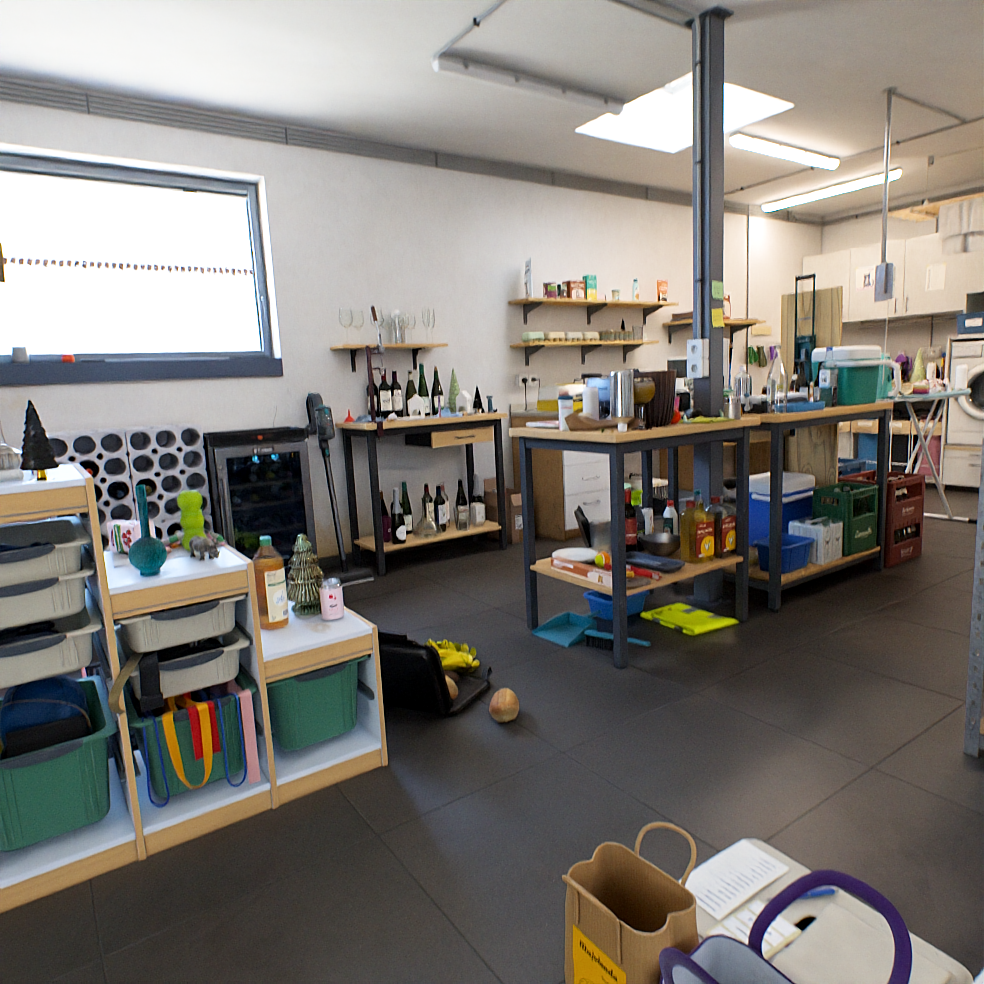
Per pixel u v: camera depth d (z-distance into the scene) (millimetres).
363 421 3992
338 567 4296
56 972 1350
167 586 1641
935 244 5861
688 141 4600
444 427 4200
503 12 2816
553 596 3519
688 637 2890
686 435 2695
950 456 5713
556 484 4665
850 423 6408
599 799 1816
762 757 1974
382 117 3855
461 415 4258
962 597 3209
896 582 3473
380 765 2027
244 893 1538
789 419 3022
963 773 1851
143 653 1849
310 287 4071
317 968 1330
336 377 4217
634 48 3184
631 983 1020
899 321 6505
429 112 3817
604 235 5340
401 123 3957
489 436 4400
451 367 4675
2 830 1523
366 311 4286
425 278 4496
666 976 900
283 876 1586
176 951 1387
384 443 4446
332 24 2844
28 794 1536
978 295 5837
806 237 6860
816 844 1605
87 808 1613
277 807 1850
